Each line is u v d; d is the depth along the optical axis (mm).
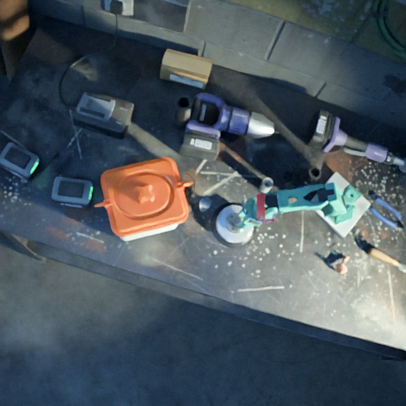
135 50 1477
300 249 1362
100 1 1344
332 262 1365
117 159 1364
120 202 1164
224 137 1431
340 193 1230
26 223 1273
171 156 1389
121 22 1420
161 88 1450
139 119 1409
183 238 1324
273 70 1451
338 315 1321
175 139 1407
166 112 1428
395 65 1254
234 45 1388
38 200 1297
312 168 1356
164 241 1314
